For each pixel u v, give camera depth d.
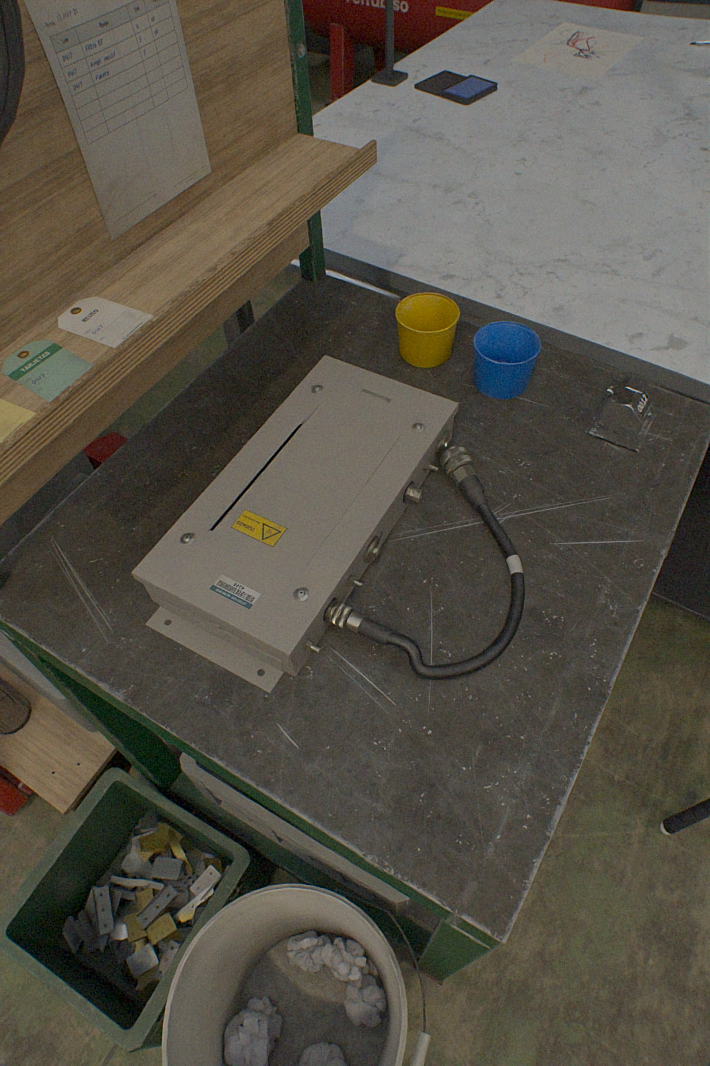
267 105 0.745
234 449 0.794
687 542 1.380
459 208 1.135
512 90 1.423
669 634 1.518
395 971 0.847
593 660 0.627
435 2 2.610
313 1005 1.119
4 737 1.263
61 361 0.569
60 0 0.507
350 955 1.079
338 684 0.619
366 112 1.367
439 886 0.519
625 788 1.323
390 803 0.557
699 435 0.790
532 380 0.852
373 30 2.842
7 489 0.650
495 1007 1.115
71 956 1.142
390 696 0.611
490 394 0.831
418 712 0.602
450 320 0.870
